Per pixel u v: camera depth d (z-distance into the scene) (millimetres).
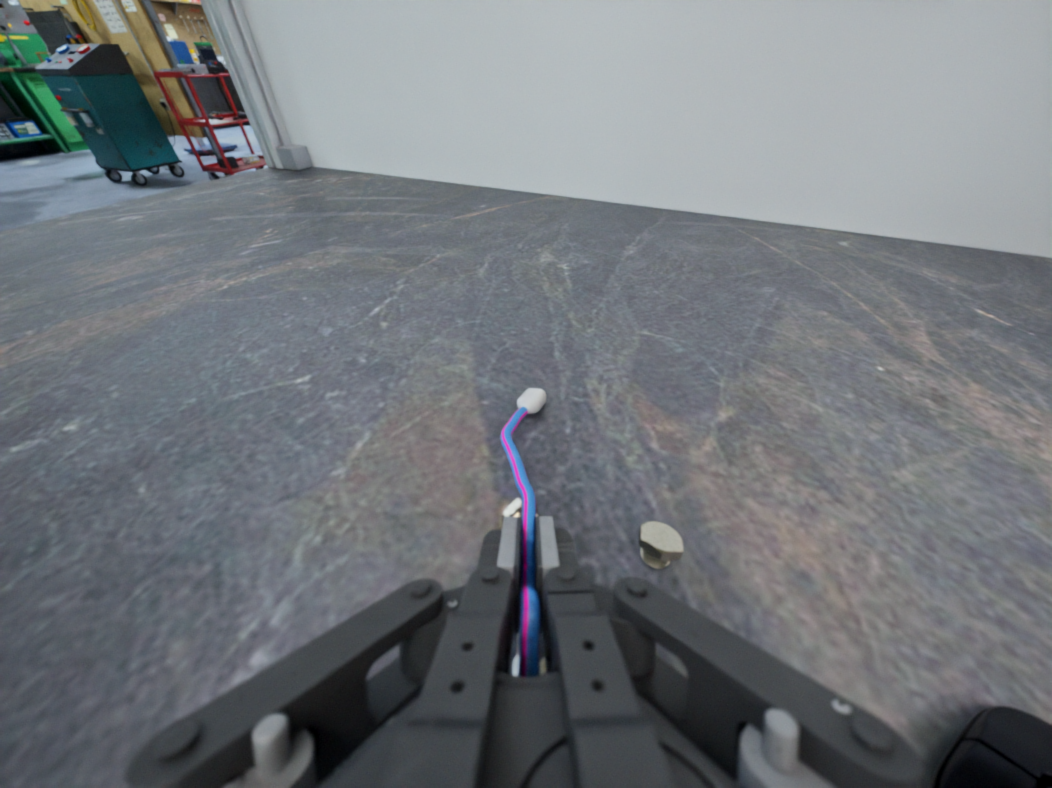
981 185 401
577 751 52
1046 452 207
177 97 3549
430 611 94
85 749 116
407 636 88
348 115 633
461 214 511
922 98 379
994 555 164
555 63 480
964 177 402
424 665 94
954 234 433
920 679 131
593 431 217
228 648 136
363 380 250
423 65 540
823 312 320
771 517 177
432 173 639
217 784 59
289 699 67
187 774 56
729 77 425
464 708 61
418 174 650
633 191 537
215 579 154
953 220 426
